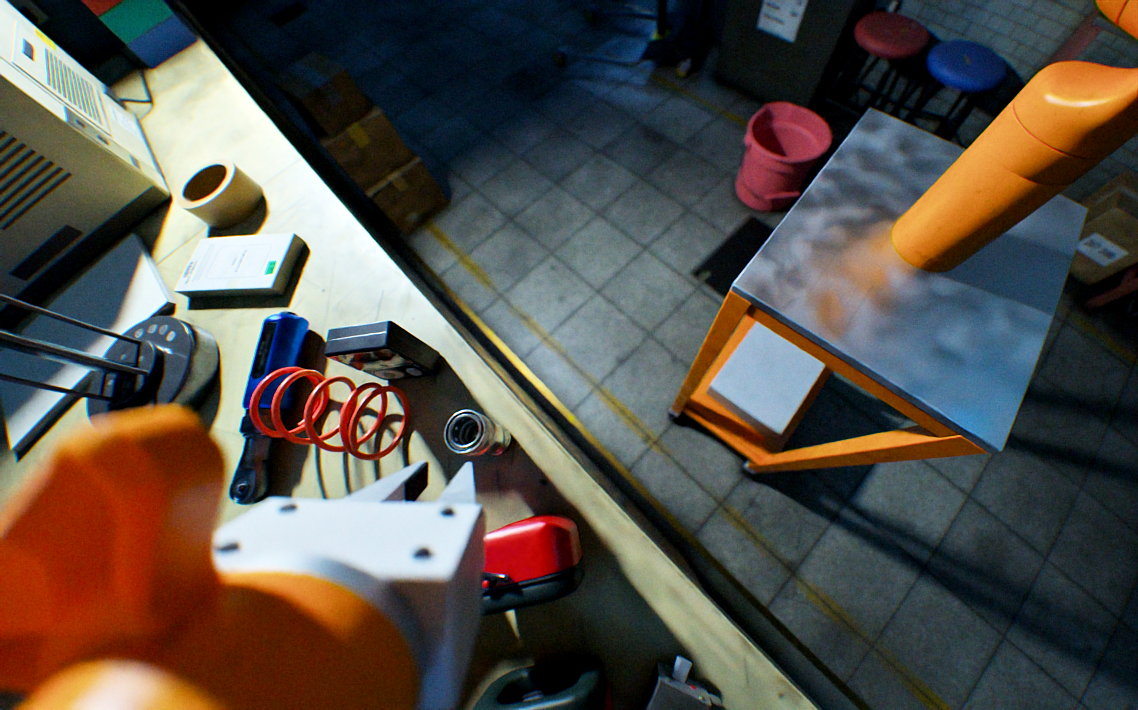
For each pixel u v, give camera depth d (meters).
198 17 2.879
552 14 2.291
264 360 0.365
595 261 1.529
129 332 0.406
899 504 1.099
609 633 0.292
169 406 0.369
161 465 0.063
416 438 0.367
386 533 0.118
